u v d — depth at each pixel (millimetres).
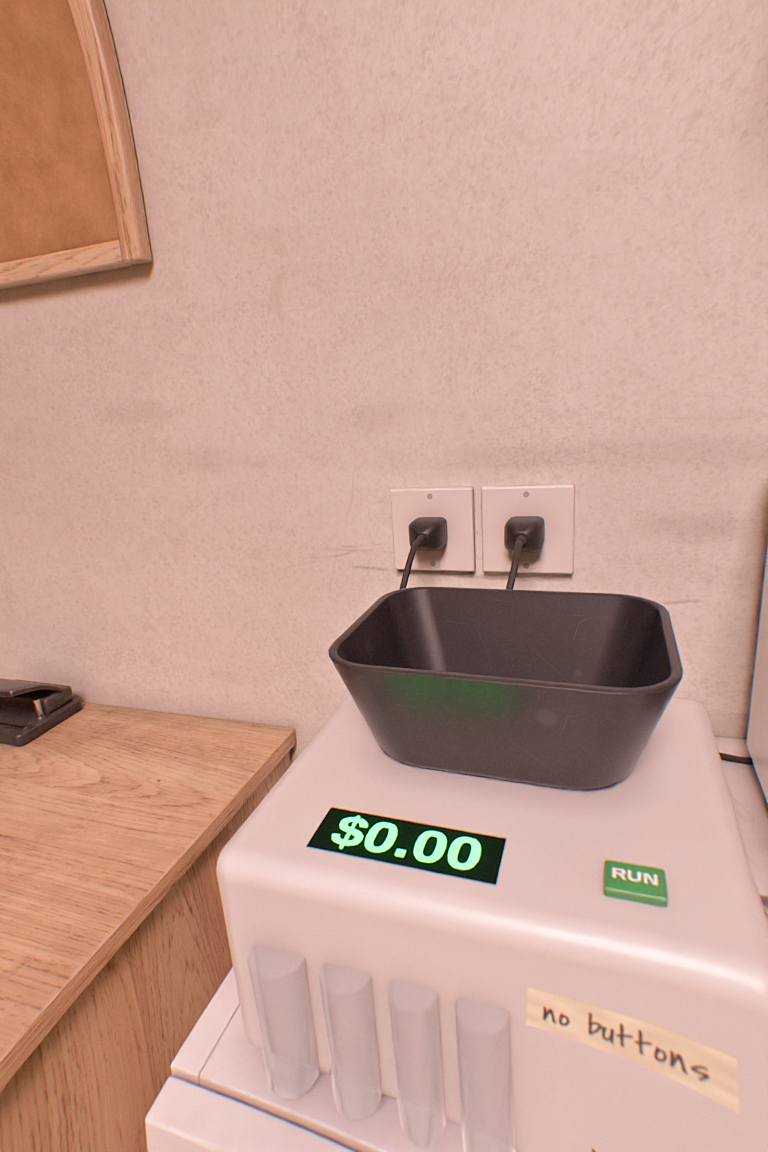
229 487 700
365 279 584
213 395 674
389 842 296
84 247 650
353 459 639
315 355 622
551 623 411
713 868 265
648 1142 252
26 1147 446
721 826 290
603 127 489
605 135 490
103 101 598
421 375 591
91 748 754
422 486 622
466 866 277
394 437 617
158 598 782
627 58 474
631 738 294
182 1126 311
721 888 255
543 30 487
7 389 770
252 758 705
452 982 265
